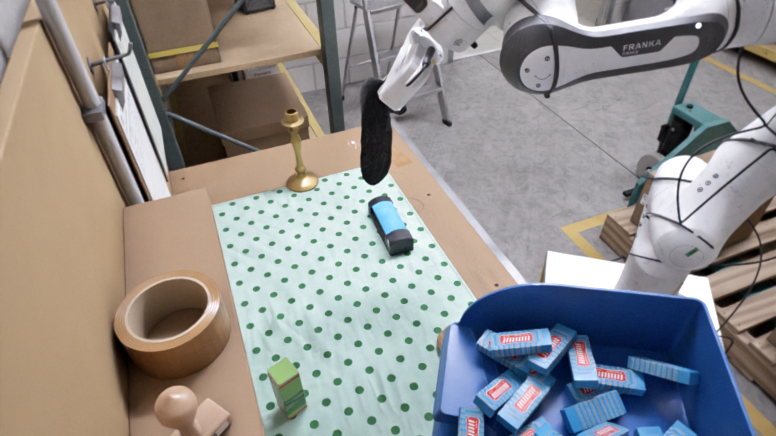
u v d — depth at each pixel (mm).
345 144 1472
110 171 683
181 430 418
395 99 728
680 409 536
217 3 1884
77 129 578
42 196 413
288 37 1631
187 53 1455
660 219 869
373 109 845
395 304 1033
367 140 864
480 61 3888
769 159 764
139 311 518
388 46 3607
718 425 470
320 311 1026
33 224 379
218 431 444
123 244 639
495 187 2748
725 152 818
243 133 1712
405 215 1234
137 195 721
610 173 2811
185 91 2339
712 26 592
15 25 600
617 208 2594
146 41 1398
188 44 1442
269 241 1180
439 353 945
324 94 3571
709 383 493
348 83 3671
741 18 605
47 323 354
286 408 832
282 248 1162
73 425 349
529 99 3439
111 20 926
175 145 1520
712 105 3313
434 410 547
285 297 1055
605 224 2371
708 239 816
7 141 375
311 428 846
